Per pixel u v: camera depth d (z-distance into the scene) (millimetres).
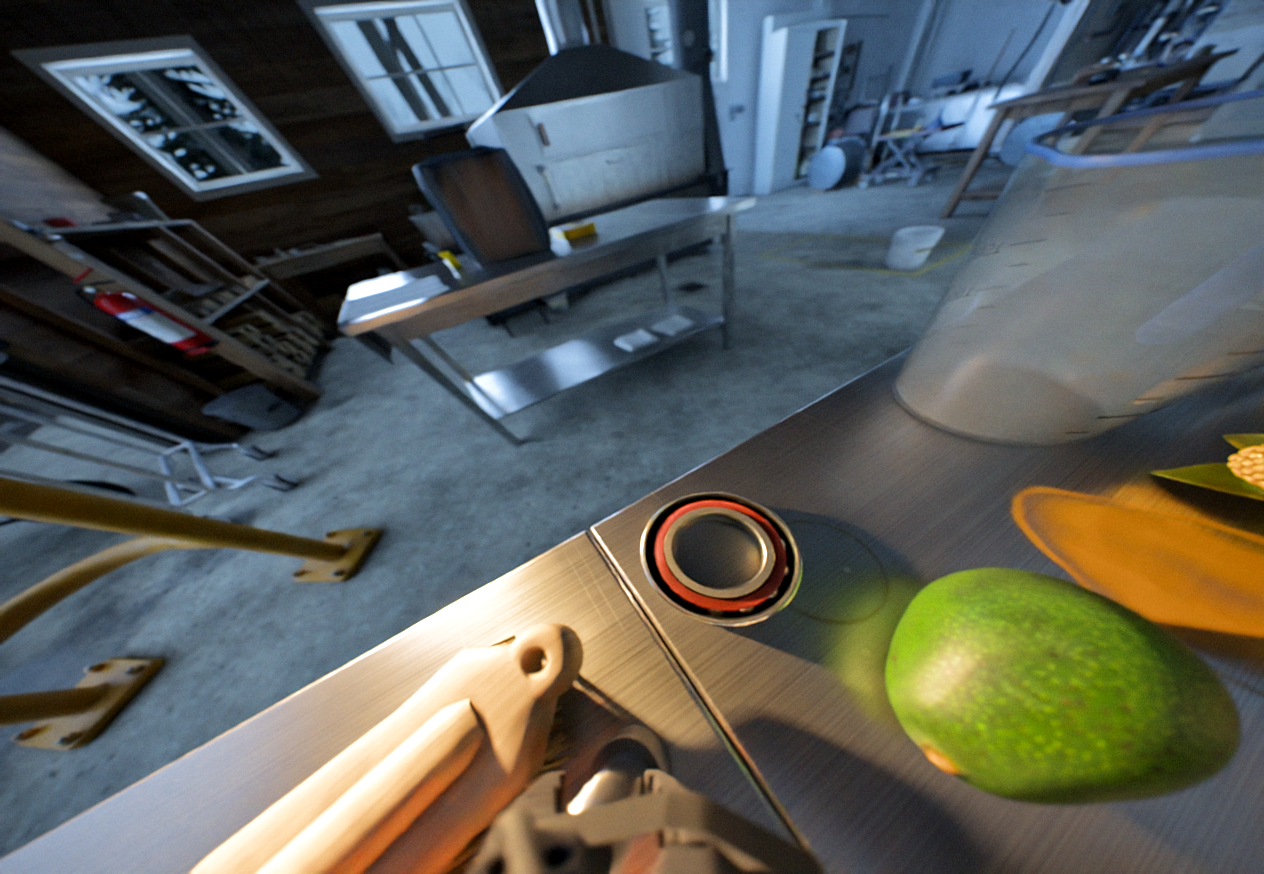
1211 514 164
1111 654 92
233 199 2900
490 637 180
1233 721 84
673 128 2432
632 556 202
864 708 134
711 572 186
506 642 163
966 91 4644
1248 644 128
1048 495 185
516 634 179
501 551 1090
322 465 1659
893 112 4880
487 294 981
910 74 5399
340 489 1488
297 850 97
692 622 168
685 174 2717
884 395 269
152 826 145
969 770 95
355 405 2110
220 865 102
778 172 5031
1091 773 84
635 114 2254
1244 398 209
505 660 132
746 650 156
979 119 4312
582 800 93
